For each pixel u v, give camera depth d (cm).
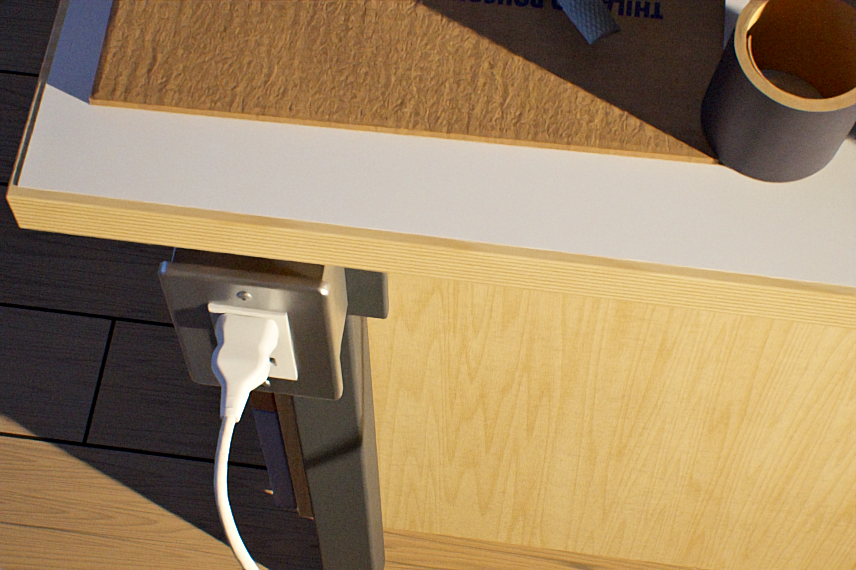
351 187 63.0
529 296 91.2
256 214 62.5
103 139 63.9
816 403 98.5
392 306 94.6
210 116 64.3
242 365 70.7
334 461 103.6
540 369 99.5
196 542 134.9
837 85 63.3
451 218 62.4
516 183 63.0
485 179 63.1
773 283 61.2
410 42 65.3
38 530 135.4
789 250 61.8
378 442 113.7
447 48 65.2
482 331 95.9
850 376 94.7
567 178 63.1
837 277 61.3
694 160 63.2
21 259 146.1
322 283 69.3
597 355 96.7
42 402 140.2
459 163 63.4
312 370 76.5
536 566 134.0
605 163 63.4
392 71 64.7
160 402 140.2
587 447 109.4
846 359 92.8
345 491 108.3
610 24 63.3
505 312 93.4
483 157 63.5
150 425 139.3
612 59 65.0
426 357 100.2
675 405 101.5
